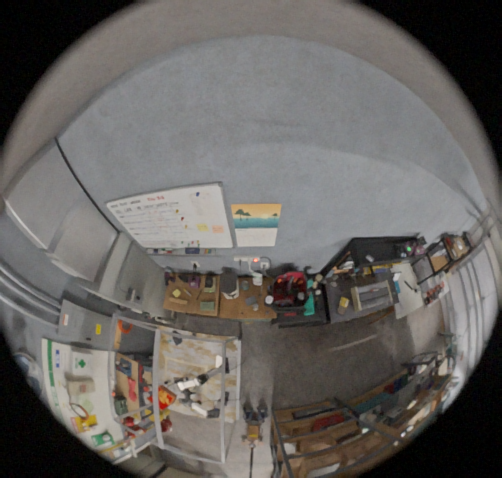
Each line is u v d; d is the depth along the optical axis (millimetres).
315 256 1327
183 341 1360
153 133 457
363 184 645
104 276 775
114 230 946
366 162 533
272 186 720
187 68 257
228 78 312
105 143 422
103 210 804
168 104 367
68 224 485
